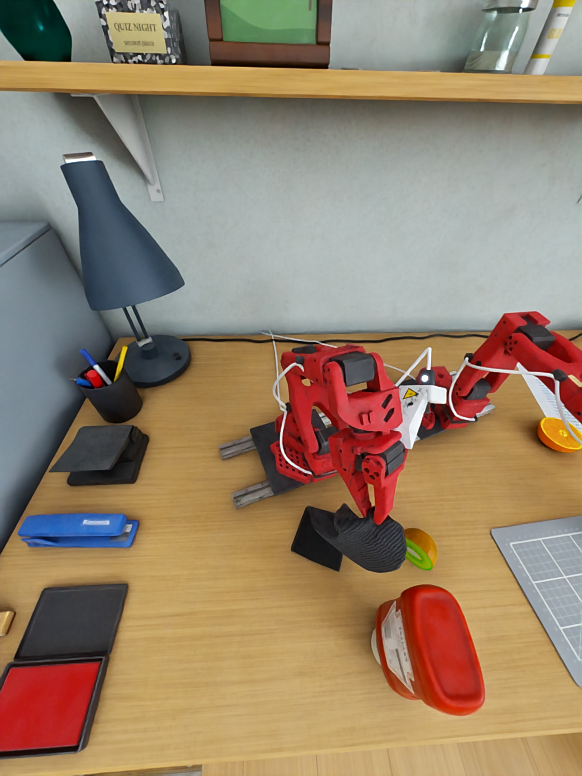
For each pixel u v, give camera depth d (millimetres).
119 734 309
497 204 595
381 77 317
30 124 474
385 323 800
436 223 616
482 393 456
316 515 431
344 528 308
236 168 530
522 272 709
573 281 734
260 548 432
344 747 306
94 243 361
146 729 312
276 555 426
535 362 327
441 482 507
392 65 446
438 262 680
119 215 367
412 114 488
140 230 385
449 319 801
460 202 589
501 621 379
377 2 402
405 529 418
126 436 493
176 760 298
